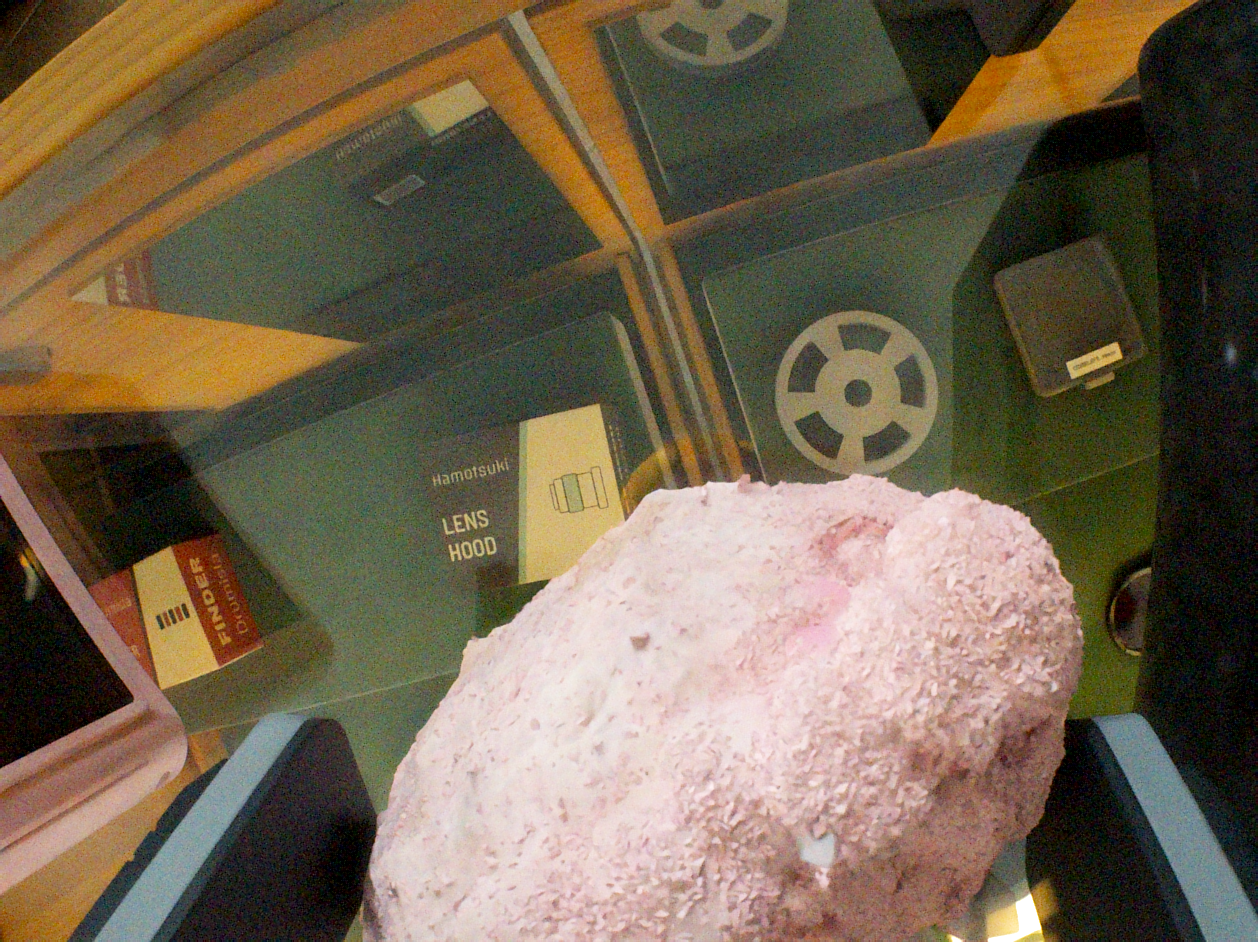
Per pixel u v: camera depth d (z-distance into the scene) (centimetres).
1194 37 6.5
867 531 6.1
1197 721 7.3
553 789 5.3
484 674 7.3
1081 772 5.6
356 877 7.3
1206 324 7.2
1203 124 6.7
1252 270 6.4
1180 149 7.2
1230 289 6.7
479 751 6.0
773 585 5.8
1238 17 5.7
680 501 7.4
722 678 5.2
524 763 5.6
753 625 5.4
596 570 7.1
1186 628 7.7
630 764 5.1
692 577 6.2
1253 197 6.2
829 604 5.3
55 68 11.7
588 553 8.0
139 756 11.4
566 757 5.4
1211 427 7.3
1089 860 5.3
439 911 5.4
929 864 5.1
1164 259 8.1
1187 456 7.7
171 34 11.3
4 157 12.1
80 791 9.8
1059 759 5.5
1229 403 6.9
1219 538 7.2
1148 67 7.6
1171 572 8.1
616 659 5.6
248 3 11.0
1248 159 6.1
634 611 5.9
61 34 110.8
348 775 7.3
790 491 7.3
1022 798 5.7
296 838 6.3
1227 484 7.0
